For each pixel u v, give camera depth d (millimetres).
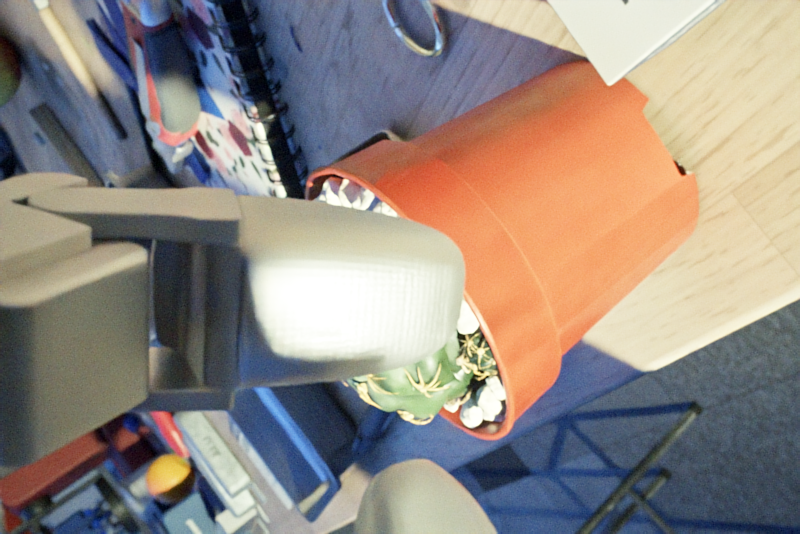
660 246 301
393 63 409
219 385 147
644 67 293
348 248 145
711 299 328
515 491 3508
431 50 373
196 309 148
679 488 2563
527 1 319
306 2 441
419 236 152
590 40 267
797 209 276
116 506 2873
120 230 139
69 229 131
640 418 2524
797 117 258
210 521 1632
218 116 565
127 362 135
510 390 272
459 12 352
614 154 288
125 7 519
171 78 540
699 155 295
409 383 280
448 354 277
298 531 1244
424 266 150
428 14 360
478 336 270
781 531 2295
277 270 142
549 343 277
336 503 973
